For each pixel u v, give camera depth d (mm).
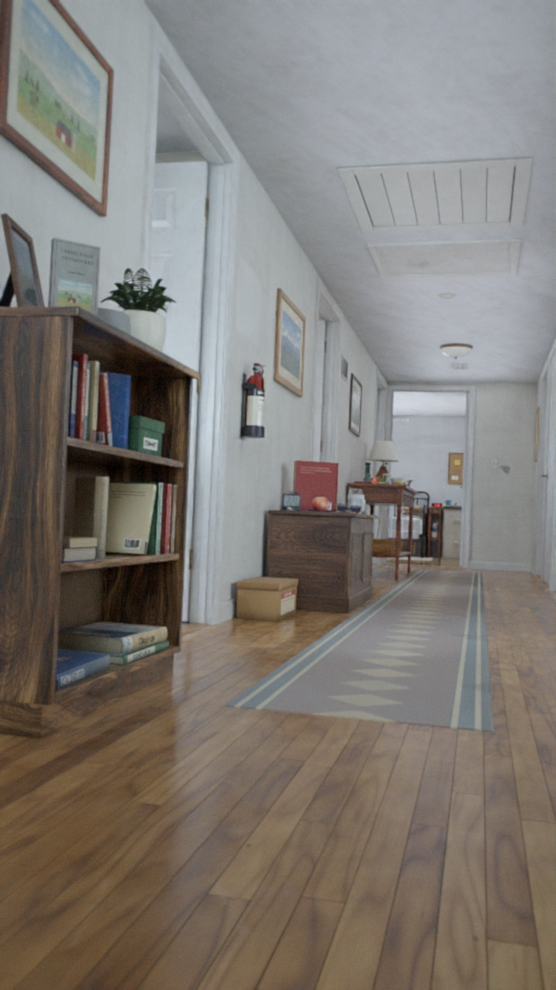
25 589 1802
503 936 1007
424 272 5655
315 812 1405
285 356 4895
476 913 1063
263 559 4626
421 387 10022
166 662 2498
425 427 13135
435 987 889
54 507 1793
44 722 1799
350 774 1625
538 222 4658
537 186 4170
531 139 3670
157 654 2371
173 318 3795
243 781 1554
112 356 2249
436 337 7620
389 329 7385
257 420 4068
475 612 4772
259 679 2539
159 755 1697
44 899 1051
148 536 2340
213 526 3770
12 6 2004
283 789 1518
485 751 1834
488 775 1657
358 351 7787
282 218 4764
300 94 3367
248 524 4300
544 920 1052
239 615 4013
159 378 2582
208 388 3785
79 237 2420
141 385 2596
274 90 3344
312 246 5233
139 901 1057
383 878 1156
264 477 4582
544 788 1589
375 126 3611
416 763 1719
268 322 4545
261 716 2068
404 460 13192
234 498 4039
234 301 3922
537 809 1469
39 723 1786
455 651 3256
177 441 2563
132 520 2348
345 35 2945
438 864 1212
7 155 2046
